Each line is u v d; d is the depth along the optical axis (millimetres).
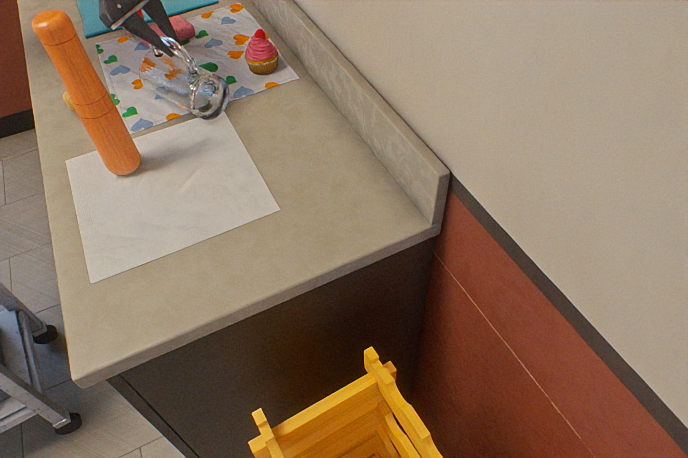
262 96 930
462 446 1038
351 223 725
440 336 913
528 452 754
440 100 606
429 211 701
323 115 886
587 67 389
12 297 1463
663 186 367
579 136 424
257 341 743
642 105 358
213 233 723
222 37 1069
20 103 2279
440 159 662
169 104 926
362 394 638
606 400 528
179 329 627
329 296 746
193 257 698
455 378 924
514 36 450
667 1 314
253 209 750
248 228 727
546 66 428
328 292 737
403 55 648
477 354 791
